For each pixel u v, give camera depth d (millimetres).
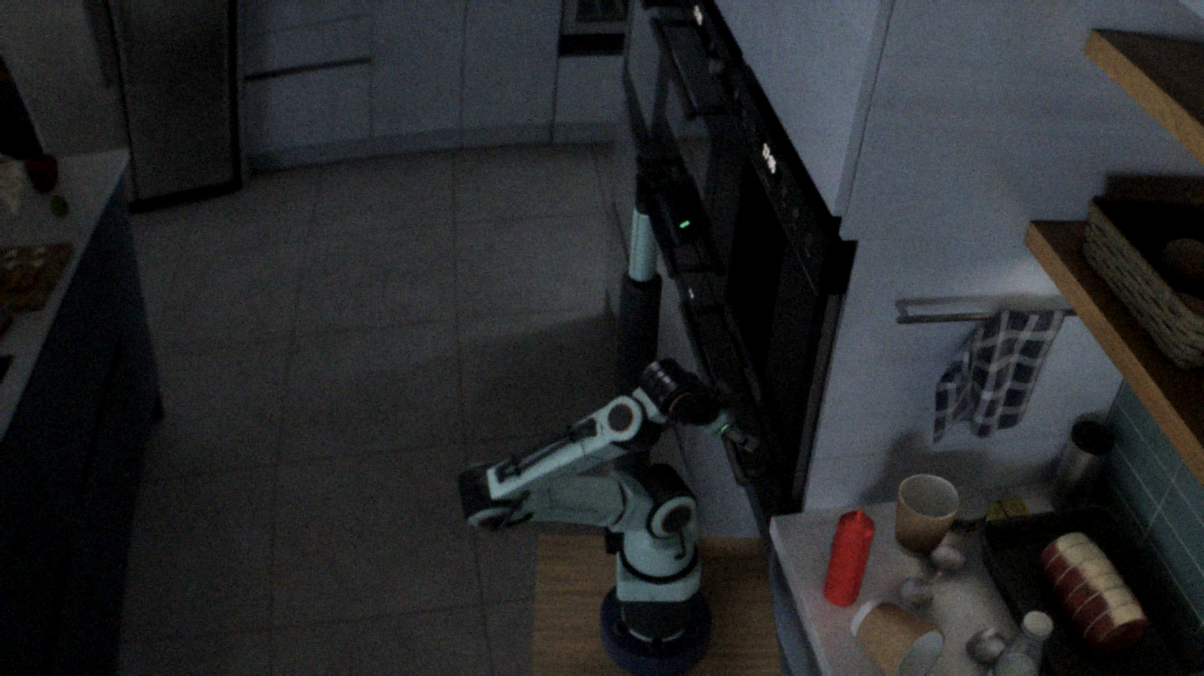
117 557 1987
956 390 1639
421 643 2386
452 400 2996
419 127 3796
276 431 2699
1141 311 1406
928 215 1471
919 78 1309
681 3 2155
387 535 2580
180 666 2059
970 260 1559
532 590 2603
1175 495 1784
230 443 2607
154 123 2971
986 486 1947
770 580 1866
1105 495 1974
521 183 3917
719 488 2143
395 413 2893
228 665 2127
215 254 3159
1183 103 1222
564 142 4197
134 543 2234
